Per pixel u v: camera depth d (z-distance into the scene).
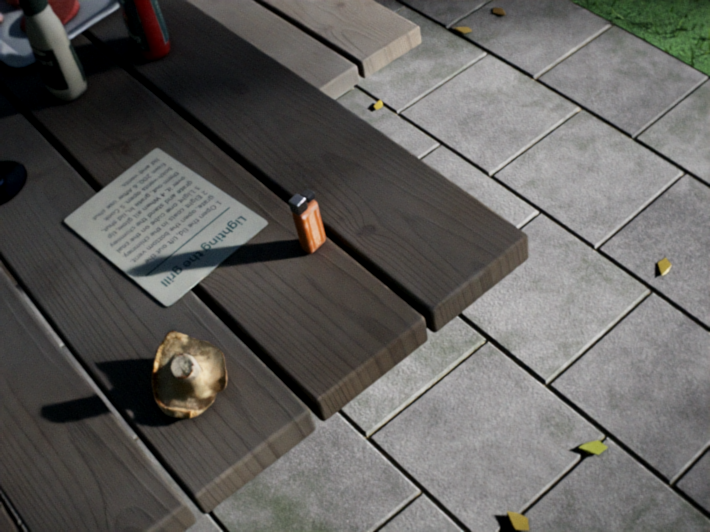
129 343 1.052
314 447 1.807
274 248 1.110
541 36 2.465
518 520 1.655
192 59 1.354
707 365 1.801
